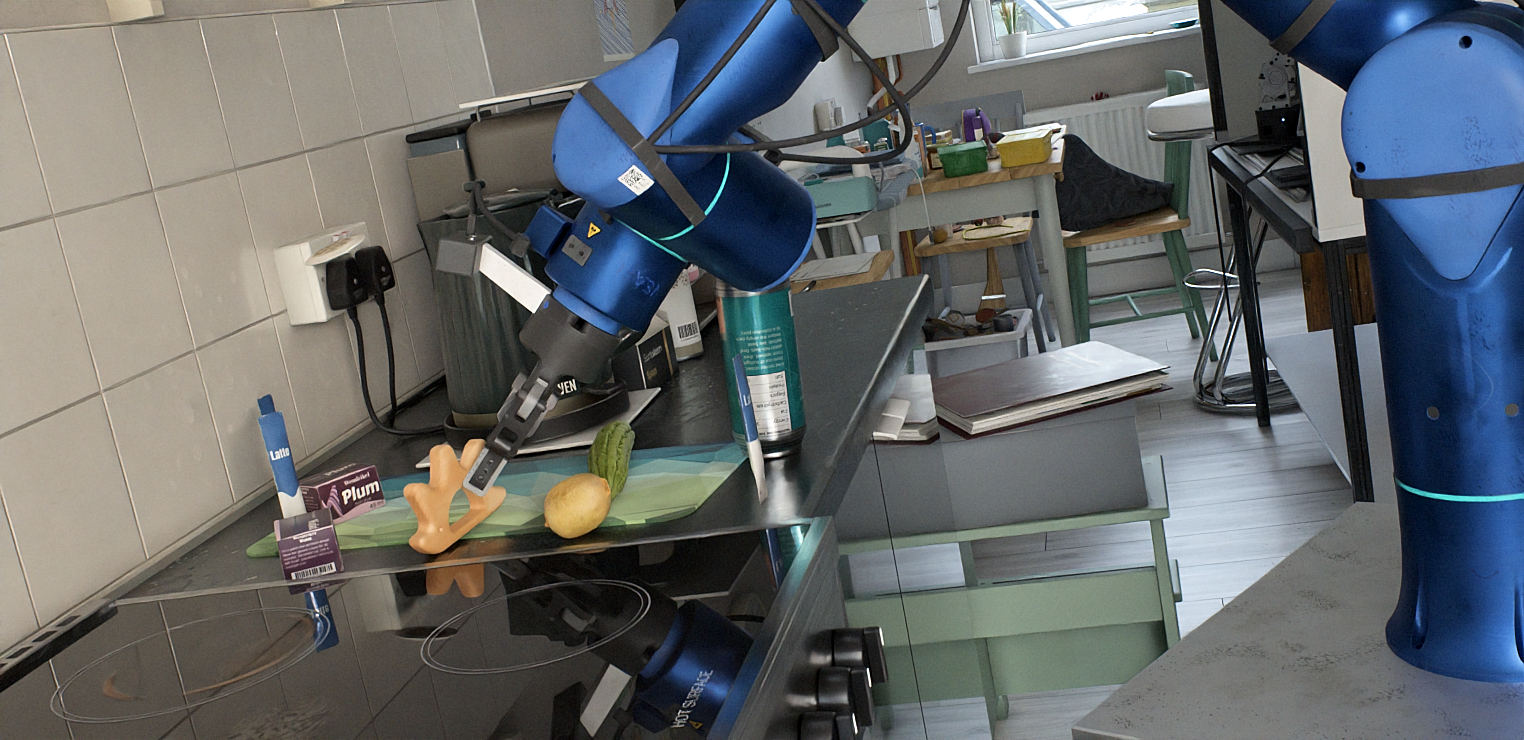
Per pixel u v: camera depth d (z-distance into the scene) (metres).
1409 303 1.065
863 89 6.063
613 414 1.672
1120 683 2.745
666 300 1.922
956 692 2.043
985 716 2.283
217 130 1.664
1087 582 2.480
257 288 1.696
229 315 1.637
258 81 1.757
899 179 3.816
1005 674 2.781
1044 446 2.444
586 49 2.905
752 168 1.247
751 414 1.305
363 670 1.063
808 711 1.053
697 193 1.204
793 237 1.281
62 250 1.398
